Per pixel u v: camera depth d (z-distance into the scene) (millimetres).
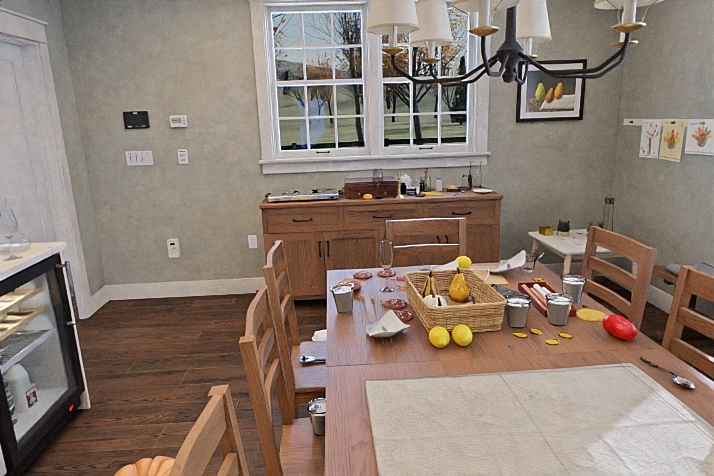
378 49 3854
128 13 3662
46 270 2255
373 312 1796
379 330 1613
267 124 3890
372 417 1149
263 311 1497
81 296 3746
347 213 3619
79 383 2496
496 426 1106
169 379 2849
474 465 986
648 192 3705
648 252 1822
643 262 1845
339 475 985
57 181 3529
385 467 987
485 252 3757
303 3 3730
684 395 1217
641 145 3754
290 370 1851
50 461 2185
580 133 4057
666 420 1099
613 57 1017
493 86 3929
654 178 3629
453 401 1206
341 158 3958
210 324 3601
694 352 1550
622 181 4031
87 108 3807
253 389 1203
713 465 958
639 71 3748
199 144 3916
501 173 4102
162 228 4062
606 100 4003
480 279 1794
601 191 4185
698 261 3226
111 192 3970
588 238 2213
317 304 3918
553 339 1532
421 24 1414
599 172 4145
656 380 1288
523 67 3894
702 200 3167
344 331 1645
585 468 968
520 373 1330
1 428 1928
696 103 3182
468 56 3954
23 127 3313
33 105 3388
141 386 2783
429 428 1107
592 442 1042
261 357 1370
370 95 3884
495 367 1381
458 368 1382
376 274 2226
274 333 1568
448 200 3623
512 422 1119
